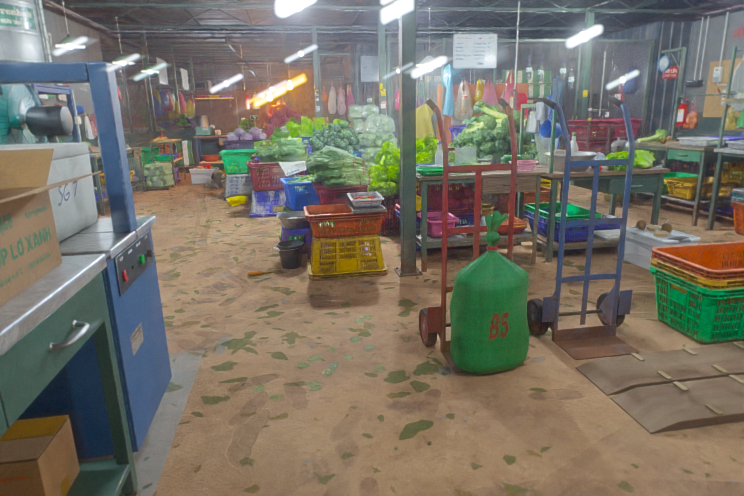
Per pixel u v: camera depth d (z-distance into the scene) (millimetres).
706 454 1772
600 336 2689
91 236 1683
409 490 1635
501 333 2256
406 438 1897
